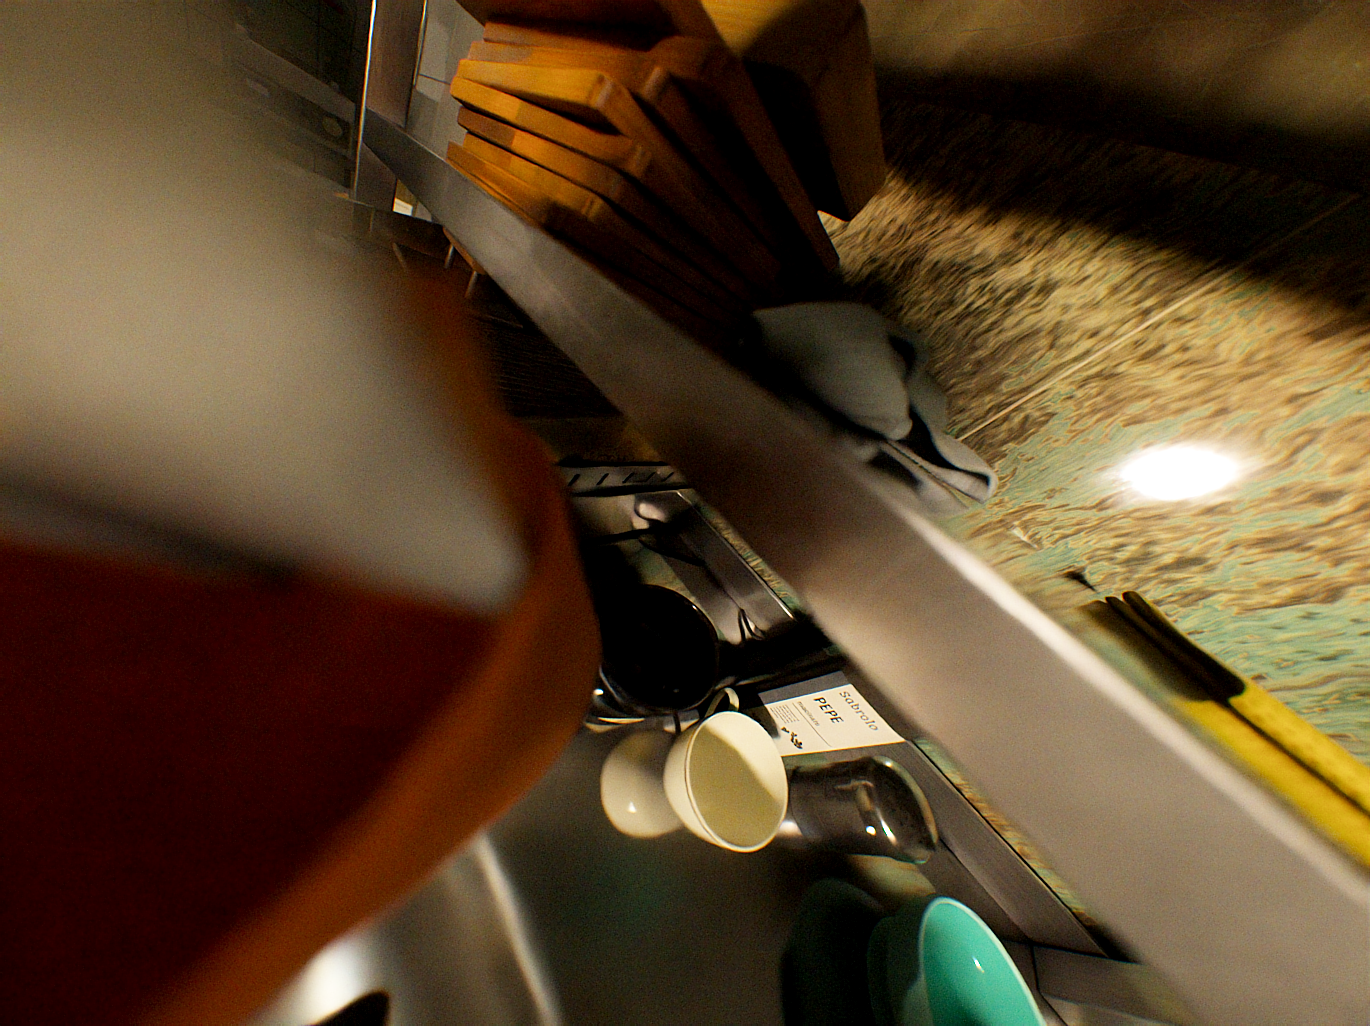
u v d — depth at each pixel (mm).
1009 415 279
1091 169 231
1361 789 93
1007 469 283
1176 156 207
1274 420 197
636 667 298
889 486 70
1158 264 218
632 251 201
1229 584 214
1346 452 182
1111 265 232
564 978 150
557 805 203
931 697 66
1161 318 221
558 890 174
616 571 389
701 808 234
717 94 136
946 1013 200
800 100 152
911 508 67
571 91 153
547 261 135
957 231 284
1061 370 256
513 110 205
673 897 194
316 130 1390
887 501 68
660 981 164
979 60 214
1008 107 232
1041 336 260
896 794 239
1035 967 264
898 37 231
